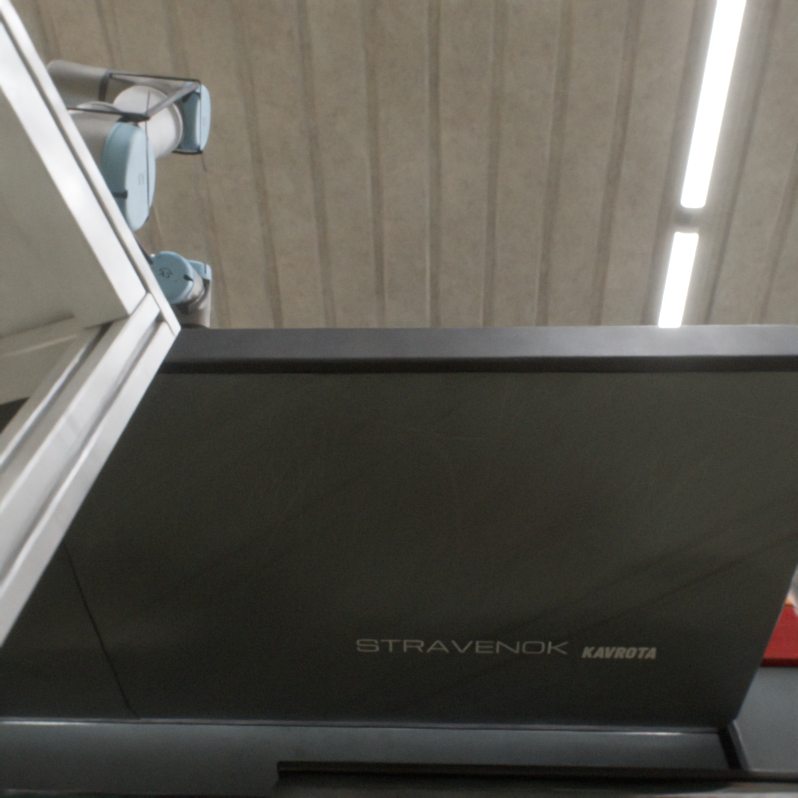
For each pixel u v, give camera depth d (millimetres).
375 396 656
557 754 927
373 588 763
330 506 708
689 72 2703
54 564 762
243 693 877
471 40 2658
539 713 879
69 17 2667
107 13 2671
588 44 2650
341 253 3119
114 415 456
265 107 2810
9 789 911
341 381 653
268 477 693
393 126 2830
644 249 3059
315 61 2715
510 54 2678
